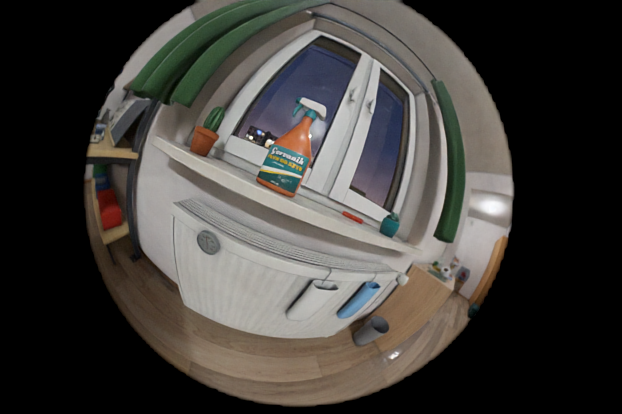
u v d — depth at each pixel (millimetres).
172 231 205
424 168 508
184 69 122
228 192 350
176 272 213
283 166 268
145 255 270
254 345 254
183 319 170
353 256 442
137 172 242
